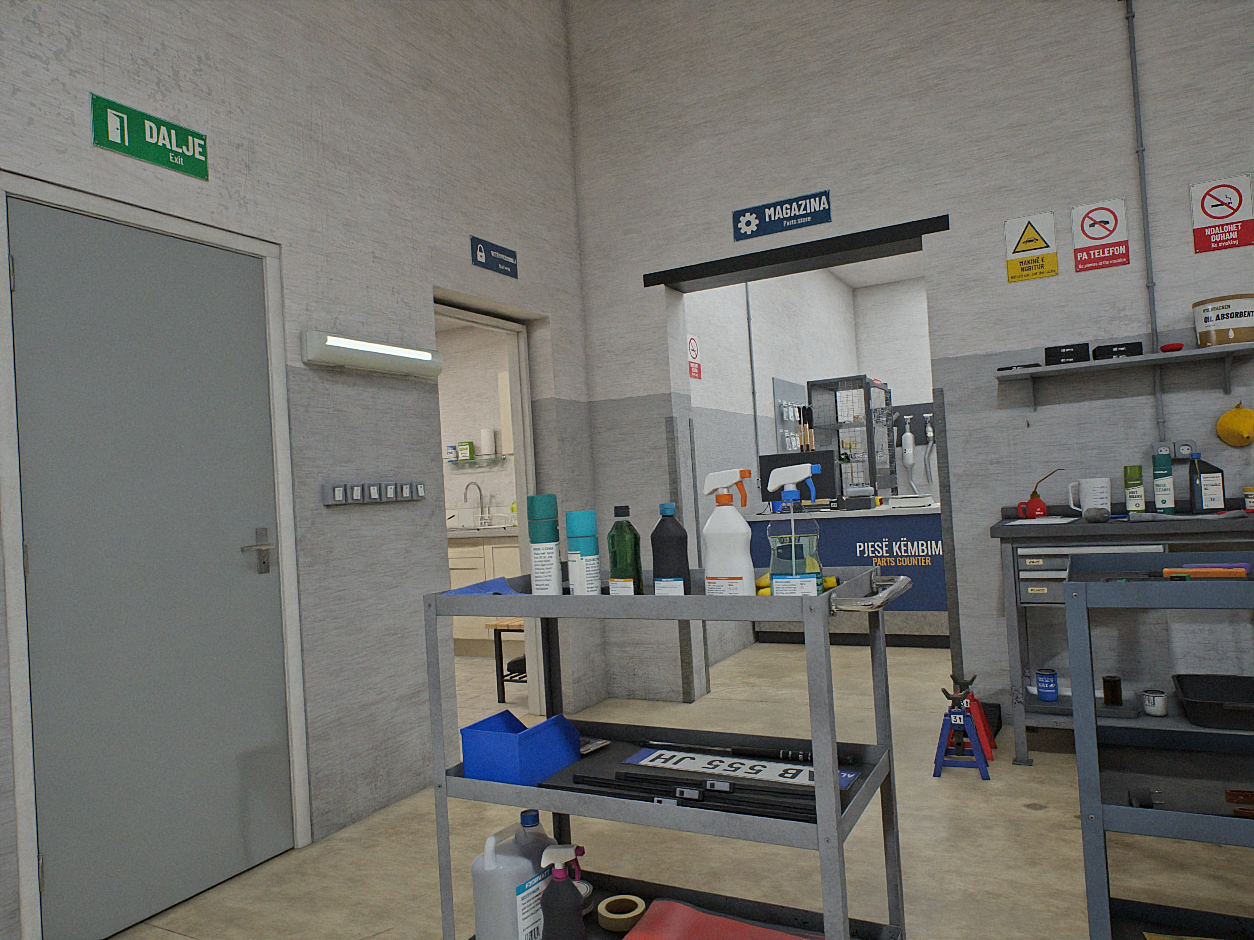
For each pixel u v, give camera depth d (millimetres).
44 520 2235
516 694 4889
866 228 3984
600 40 4647
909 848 2559
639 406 4560
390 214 3417
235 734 2685
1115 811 1440
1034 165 3647
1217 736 1783
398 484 3303
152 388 2519
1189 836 1390
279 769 2819
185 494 2589
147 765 2432
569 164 4683
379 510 3258
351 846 2841
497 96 4124
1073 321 3584
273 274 2909
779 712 4156
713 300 5754
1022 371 3460
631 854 2640
